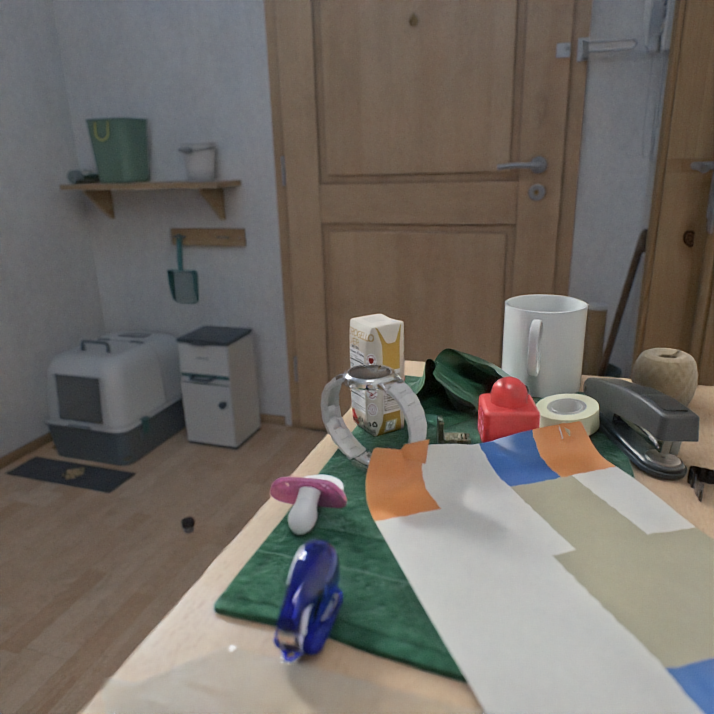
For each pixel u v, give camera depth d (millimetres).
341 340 2402
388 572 383
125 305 2739
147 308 2704
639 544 401
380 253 2240
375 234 2224
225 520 1961
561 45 1847
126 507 2052
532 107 1927
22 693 1342
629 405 526
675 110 1472
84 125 2524
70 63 2458
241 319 2559
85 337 2706
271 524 444
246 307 2533
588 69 1871
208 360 2343
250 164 2334
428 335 2275
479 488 473
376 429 561
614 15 1807
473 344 2229
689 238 1545
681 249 1559
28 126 2342
